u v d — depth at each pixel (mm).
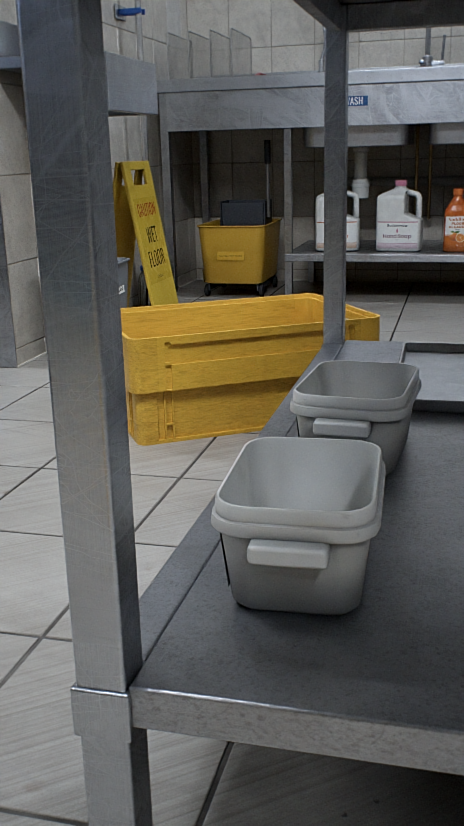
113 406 581
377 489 722
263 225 3680
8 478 1728
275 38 3979
